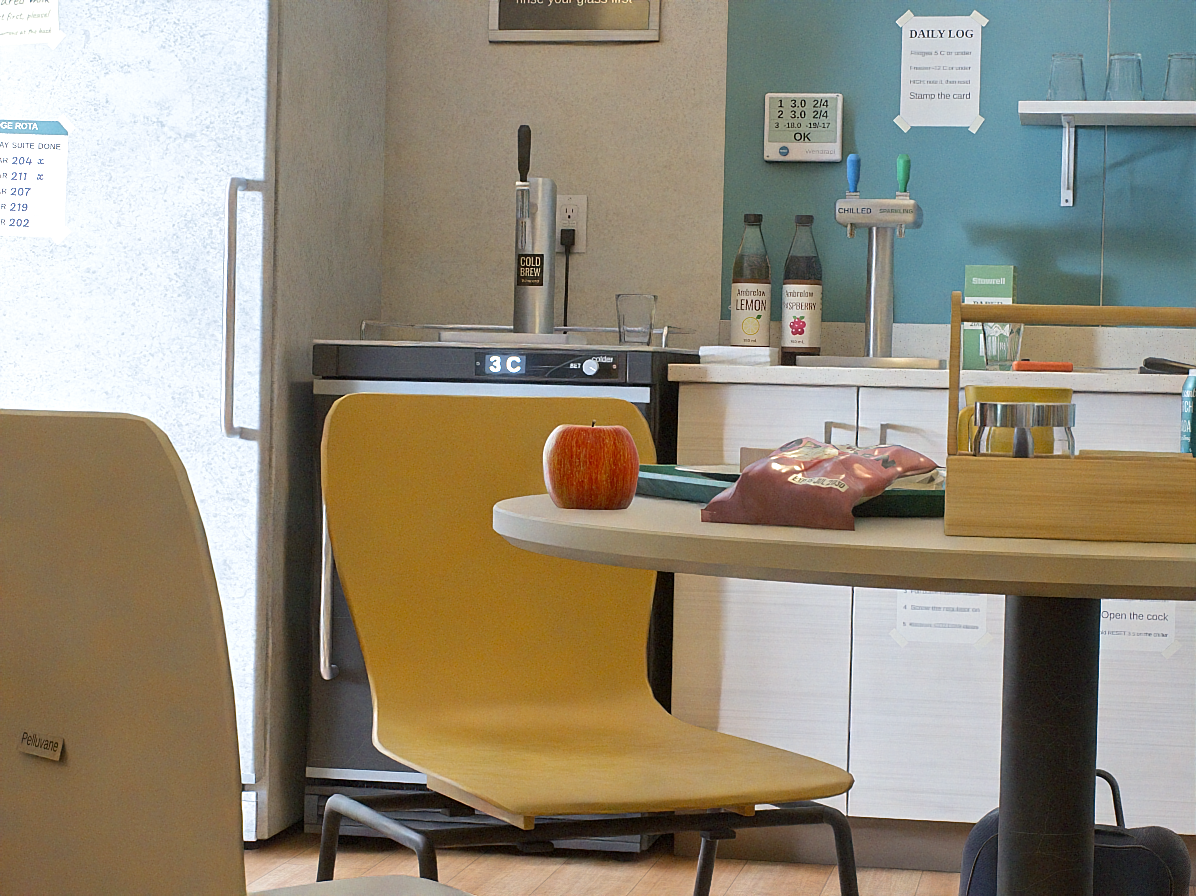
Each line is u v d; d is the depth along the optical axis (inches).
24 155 171.06
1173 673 164.56
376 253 193.91
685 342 194.39
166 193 169.23
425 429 109.07
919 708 167.73
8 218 171.38
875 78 191.09
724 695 170.18
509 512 74.77
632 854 172.28
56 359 170.99
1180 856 102.00
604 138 195.20
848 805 168.83
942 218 190.39
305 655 178.79
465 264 197.52
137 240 169.70
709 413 169.92
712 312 193.94
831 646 168.74
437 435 109.26
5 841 61.79
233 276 166.18
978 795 167.13
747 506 71.04
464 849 174.85
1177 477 66.93
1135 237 187.74
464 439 109.79
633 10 194.22
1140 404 164.56
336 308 183.87
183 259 169.12
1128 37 187.49
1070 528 67.39
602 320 195.57
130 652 55.00
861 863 171.82
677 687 170.78
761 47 192.66
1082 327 187.87
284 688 174.21
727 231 193.49
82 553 55.38
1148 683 164.88
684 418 170.25
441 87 197.55
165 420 169.62
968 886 104.47
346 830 172.01
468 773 94.83
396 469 108.05
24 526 56.93
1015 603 78.66
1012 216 189.40
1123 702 165.21
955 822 170.55
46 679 57.96
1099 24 187.86
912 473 73.13
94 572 55.22
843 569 63.65
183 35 168.75
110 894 58.36
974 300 185.21
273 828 172.66
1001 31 189.23
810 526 70.10
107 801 57.27
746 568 65.24
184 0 168.67
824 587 168.74
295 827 181.70
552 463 77.22
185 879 55.79
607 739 105.36
